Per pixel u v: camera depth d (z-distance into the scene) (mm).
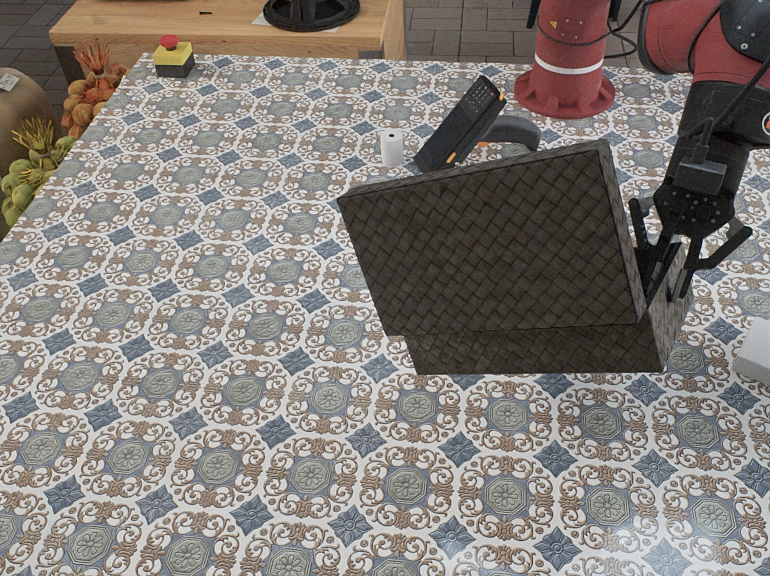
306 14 2404
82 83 2240
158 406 1039
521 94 1552
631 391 1025
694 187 721
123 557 885
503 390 1034
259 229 1300
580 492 920
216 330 1136
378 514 910
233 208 1344
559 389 1032
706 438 967
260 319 1148
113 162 1461
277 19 2451
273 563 872
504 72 1644
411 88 1612
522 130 1376
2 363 1106
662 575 844
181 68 1664
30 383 1077
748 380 1030
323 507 920
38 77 3450
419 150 1392
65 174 1439
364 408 1023
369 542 885
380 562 868
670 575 843
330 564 868
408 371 1065
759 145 766
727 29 761
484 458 960
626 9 3696
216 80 1670
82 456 986
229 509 923
